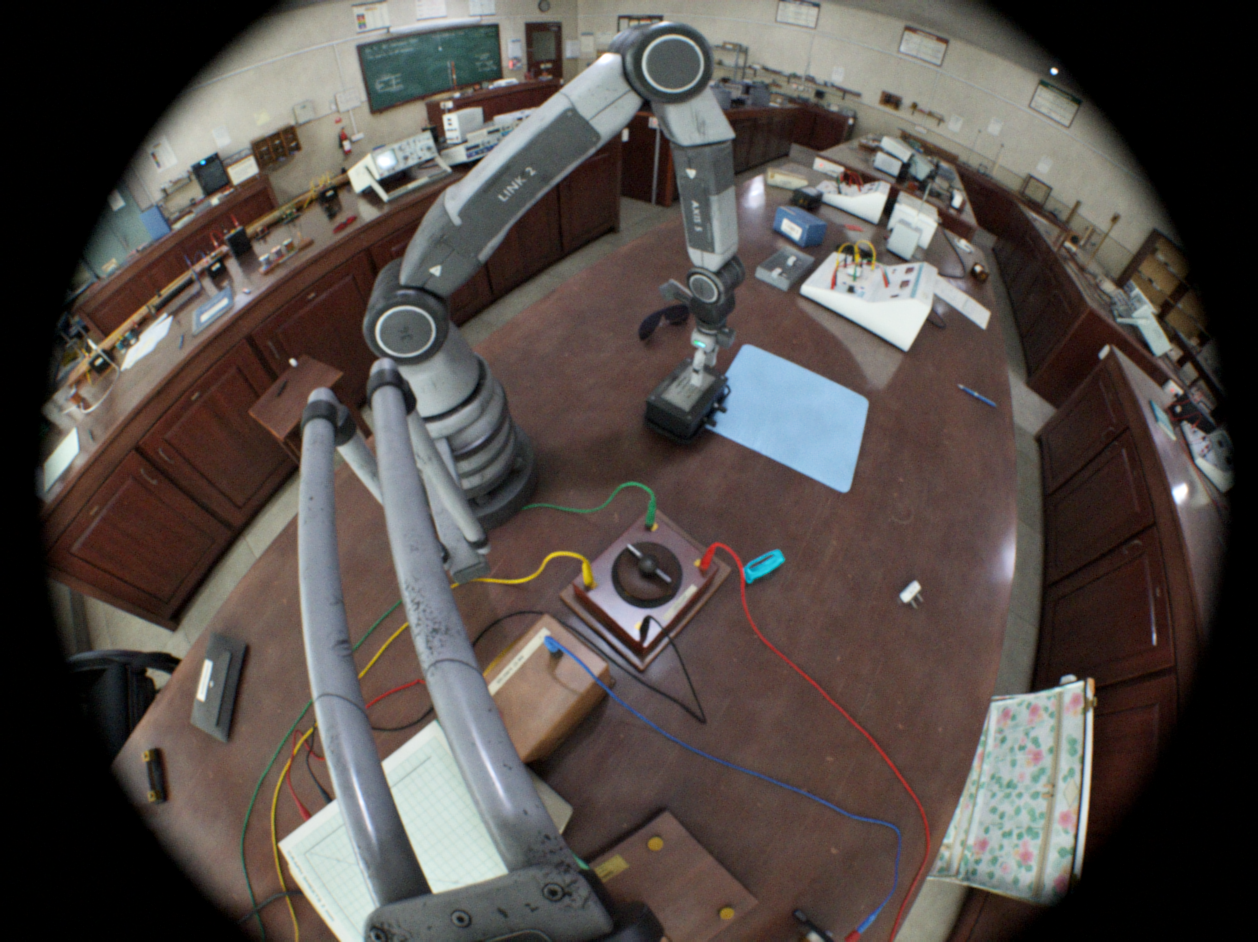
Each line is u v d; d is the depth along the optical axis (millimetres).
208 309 1055
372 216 1381
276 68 2684
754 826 422
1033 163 3745
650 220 3141
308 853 237
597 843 409
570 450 729
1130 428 1114
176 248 2122
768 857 395
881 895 342
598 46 6264
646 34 212
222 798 341
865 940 304
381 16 3222
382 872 66
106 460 744
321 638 110
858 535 660
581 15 5682
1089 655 938
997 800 807
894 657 546
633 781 458
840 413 804
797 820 423
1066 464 1595
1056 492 1620
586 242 2827
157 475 960
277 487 1632
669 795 449
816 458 739
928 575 620
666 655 553
